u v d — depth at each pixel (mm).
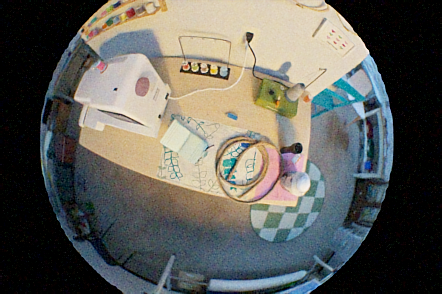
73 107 1376
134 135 573
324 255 1123
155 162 562
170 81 602
